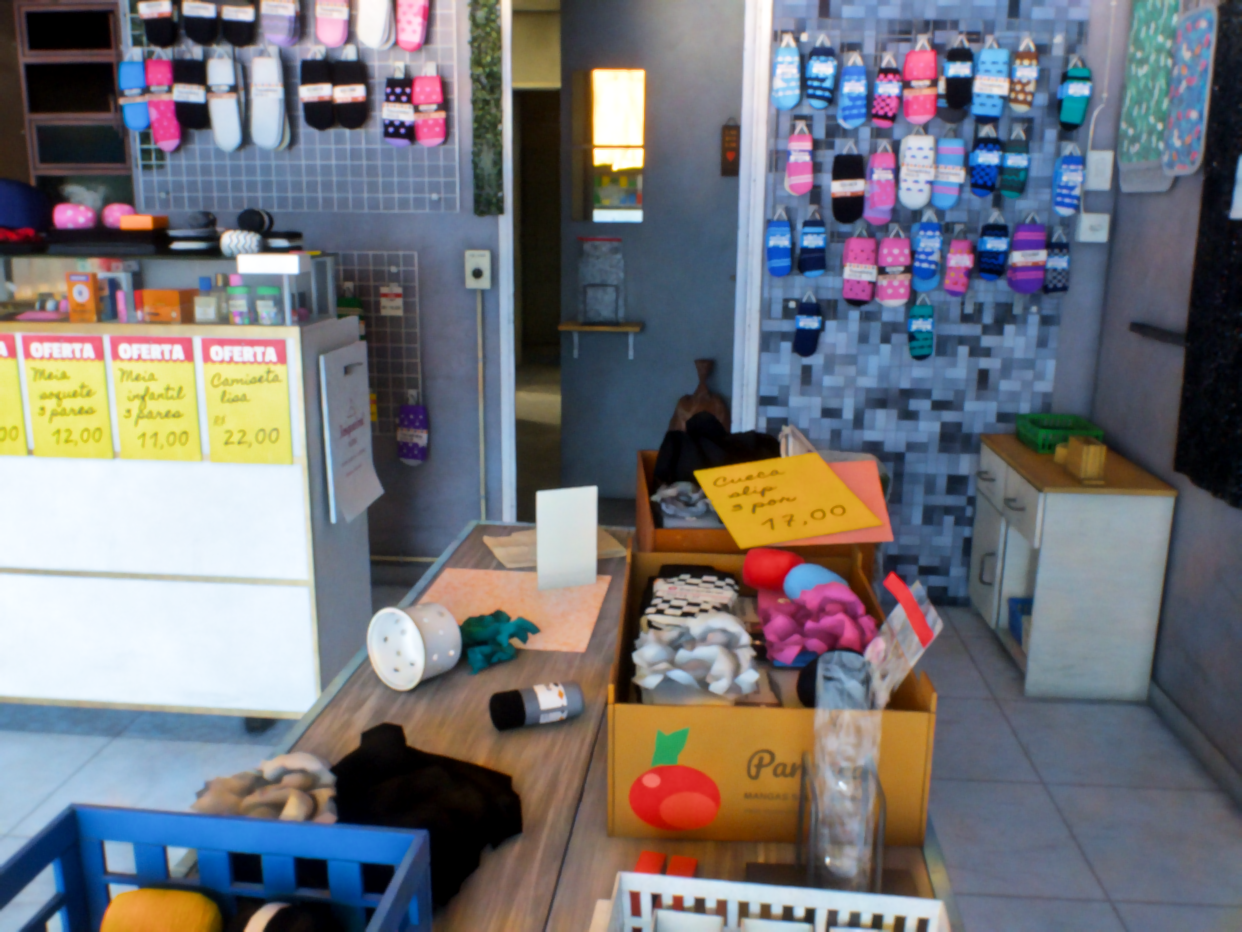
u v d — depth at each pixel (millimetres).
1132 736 2759
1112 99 3258
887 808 1103
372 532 3777
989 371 3472
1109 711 2897
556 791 1216
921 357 3414
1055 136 3291
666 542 1620
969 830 2334
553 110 9881
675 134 4582
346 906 864
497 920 993
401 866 800
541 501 1809
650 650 1194
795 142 3278
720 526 1648
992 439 3400
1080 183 3220
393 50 3395
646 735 1097
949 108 3236
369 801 1109
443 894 987
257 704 2624
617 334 4800
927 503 3589
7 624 2630
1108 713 2886
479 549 2067
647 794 1112
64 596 2599
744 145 3429
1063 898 2101
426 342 3604
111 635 2613
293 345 2407
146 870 877
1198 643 2674
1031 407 3488
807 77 3256
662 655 1198
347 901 862
